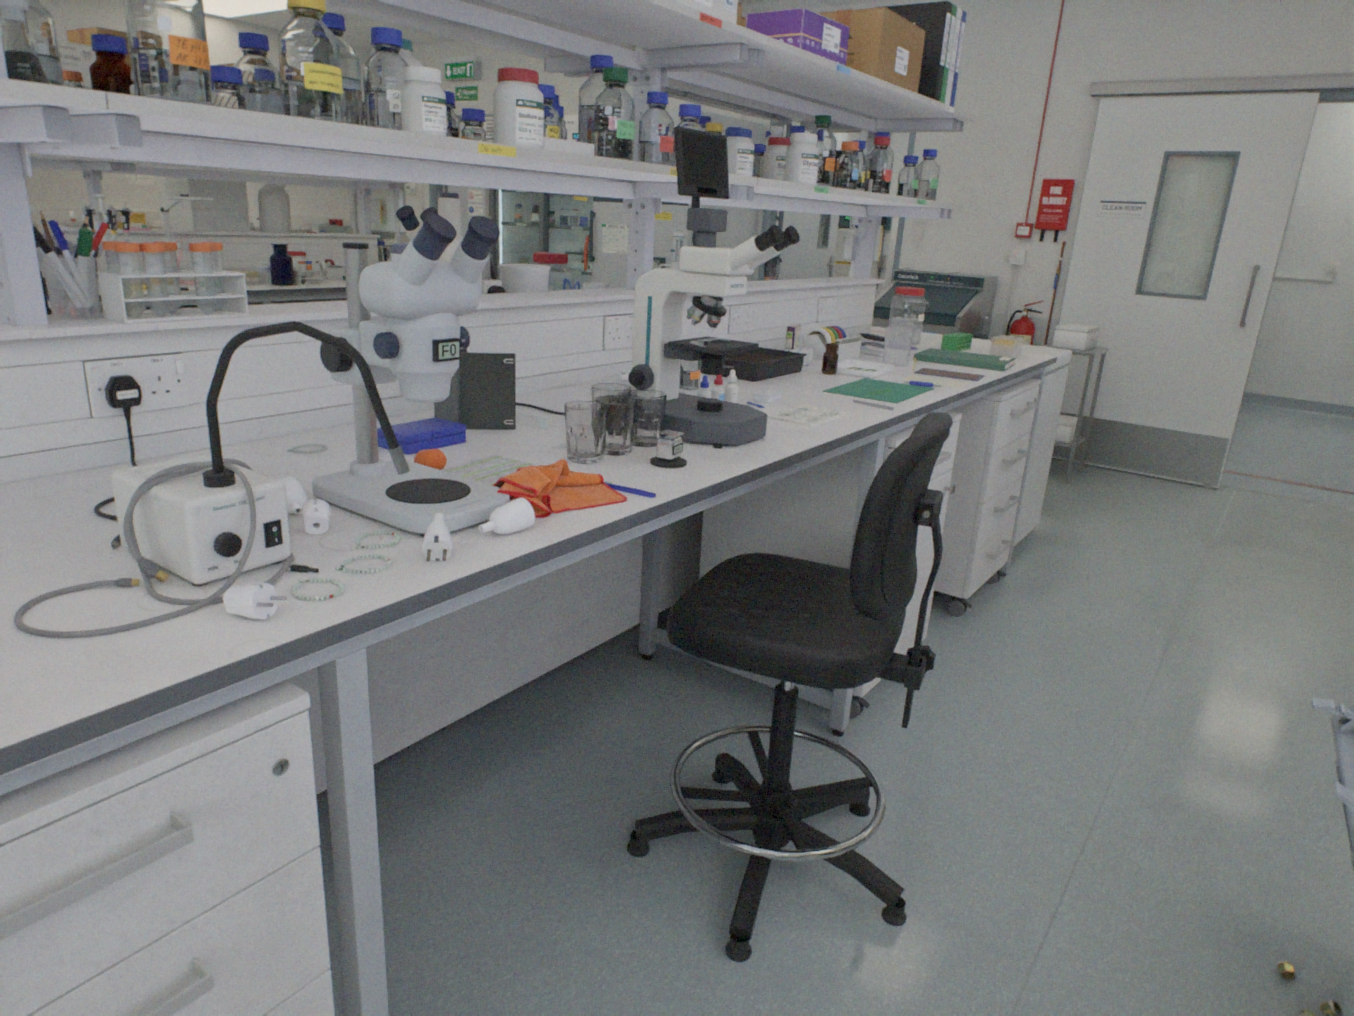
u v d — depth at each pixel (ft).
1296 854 6.731
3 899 2.454
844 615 5.624
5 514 3.905
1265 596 11.702
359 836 3.505
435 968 5.313
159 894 2.833
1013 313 18.037
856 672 5.067
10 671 2.657
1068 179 17.106
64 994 2.664
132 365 4.620
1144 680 9.279
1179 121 15.799
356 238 17.594
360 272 4.118
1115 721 8.456
